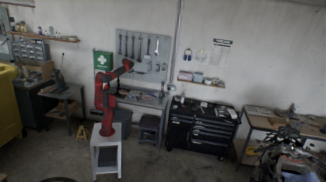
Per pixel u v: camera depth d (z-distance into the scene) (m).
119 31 3.010
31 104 3.275
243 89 3.151
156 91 3.358
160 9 2.827
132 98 3.098
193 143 3.112
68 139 3.278
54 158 2.873
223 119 2.854
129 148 3.263
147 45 3.040
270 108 3.221
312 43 2.727
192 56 3.047
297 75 2.938
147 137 3.451
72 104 3.486
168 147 3.251
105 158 2.585
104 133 2.421
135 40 3.034
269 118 2.831
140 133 3.335
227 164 3.190
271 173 1.777
